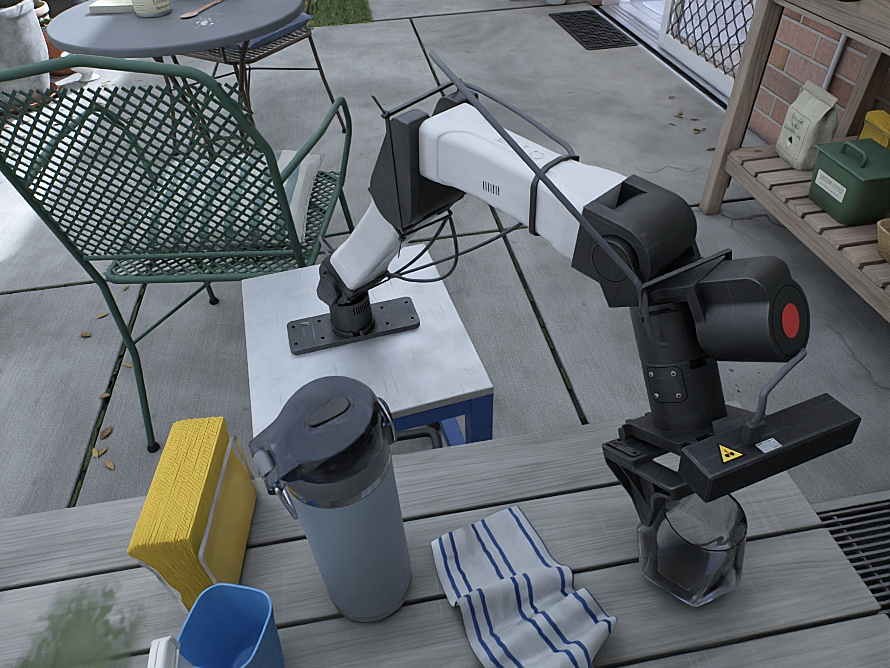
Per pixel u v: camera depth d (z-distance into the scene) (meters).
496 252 1.943
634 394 1.481
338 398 0.418
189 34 1.448
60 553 0.619
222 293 1.838
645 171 2.297
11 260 2.012
